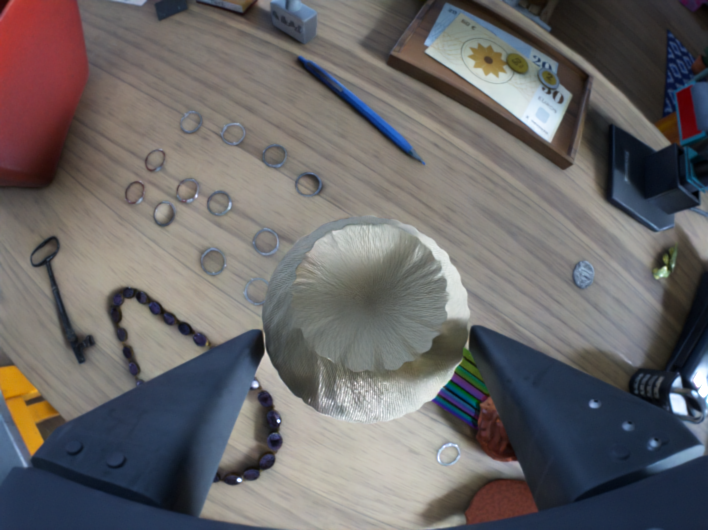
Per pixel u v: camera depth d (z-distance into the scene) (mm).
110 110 281
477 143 313
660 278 323
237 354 109
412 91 312
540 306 302
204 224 281
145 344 265
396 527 269
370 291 118
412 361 101
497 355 105
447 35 313
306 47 307
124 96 284
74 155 273
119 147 279
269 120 295
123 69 287
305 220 289
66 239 265
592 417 68
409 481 275
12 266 254
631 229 324
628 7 1598
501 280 301
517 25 317
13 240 257
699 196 267
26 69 168
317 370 102
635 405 68
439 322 105
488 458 283
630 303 314
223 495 257
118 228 272
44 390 247
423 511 273
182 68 293
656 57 1561
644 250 324
